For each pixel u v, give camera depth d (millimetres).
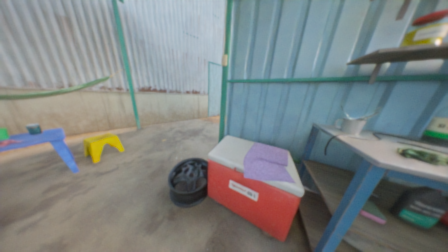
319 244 481
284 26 780
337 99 745
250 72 985
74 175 1039
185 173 980
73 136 1860
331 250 440
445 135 426
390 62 569
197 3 2728
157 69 2530
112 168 1155
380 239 360
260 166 620
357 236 525
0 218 681
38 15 1464
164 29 2402
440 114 553
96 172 1090
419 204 383
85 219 697
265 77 938
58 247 571
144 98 2468
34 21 1463
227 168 676
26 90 1531
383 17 570
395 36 566
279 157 724
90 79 1905
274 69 873
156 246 592
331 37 686
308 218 659
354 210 371
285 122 923
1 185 901
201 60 3183
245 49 947
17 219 680
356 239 529
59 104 1741
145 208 780
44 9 1491
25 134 970
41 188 892
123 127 2353
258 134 1091
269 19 814
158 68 2517
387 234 374
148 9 2168
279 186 526
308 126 848
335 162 816
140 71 2334
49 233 623
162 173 1120
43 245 575
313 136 737
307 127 853
